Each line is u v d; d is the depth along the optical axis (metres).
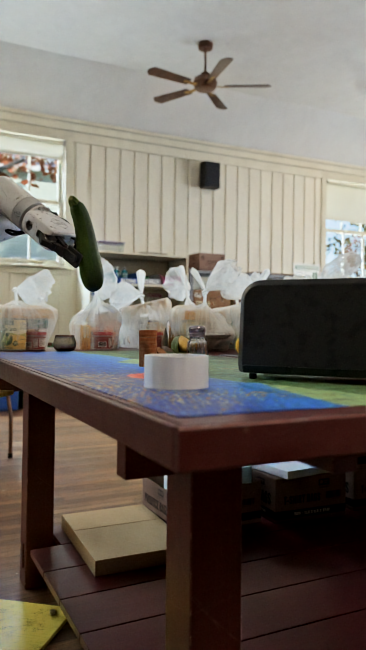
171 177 7.186
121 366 1.331
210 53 6.087
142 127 6.978
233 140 7.506
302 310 1.009
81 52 6.101
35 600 1.858
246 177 7.661
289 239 7.958
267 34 5.687
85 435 4.546
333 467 0.709
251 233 7.691
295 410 0.682
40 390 1.090
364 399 0.784
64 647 1.595
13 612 1.757
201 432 0.573
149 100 6.785
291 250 7.972
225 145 7.475
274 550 1.859
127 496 2.960
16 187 1.308
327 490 2.183
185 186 7.270
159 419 0.610
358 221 8.517
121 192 6.900
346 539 1.965
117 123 6.843
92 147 6.749
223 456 0.584
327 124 7.819
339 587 1.608
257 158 7.706
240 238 7.617
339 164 8.288
